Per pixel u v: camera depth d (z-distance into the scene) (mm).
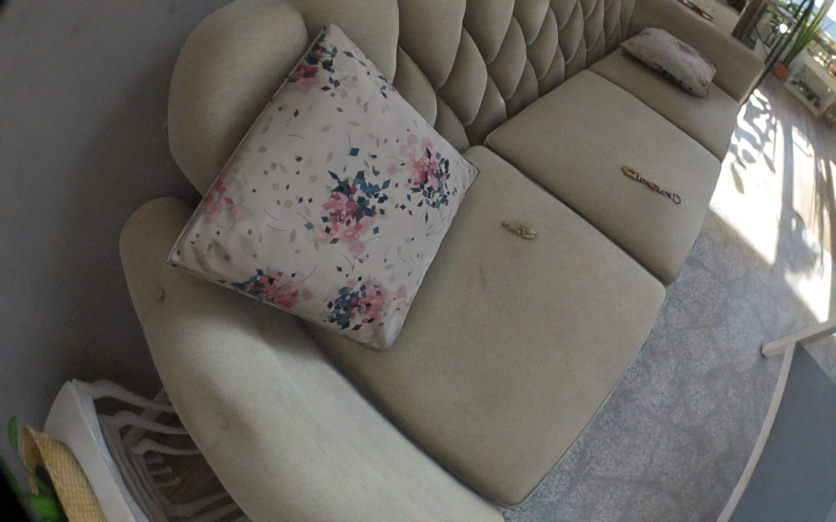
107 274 400
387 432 461
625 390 971
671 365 1021
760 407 943
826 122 2507
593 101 968
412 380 549
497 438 517
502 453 505
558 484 811
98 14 152
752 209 1446
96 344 400
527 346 600
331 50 400
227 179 333
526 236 699
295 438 322
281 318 510
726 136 1024
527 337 608
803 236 1427
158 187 457
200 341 335
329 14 390
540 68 976
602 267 694
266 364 389
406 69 595
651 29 1161
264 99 386
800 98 2507
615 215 766
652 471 834
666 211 790
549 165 819
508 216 727
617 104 986
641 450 872
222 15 311
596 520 750
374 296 496
